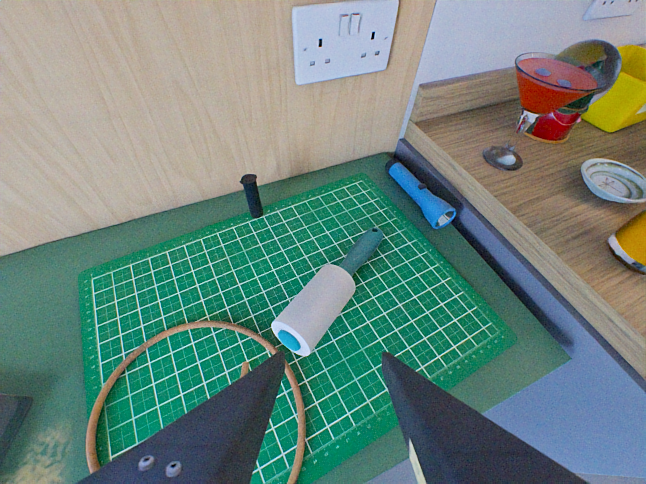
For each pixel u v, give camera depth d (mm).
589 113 527
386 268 404
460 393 315
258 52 345
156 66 314
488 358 334
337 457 276
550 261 364
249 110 396
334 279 328
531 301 396
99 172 377
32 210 378
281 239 429
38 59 270
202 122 382
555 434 428
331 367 325
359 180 509
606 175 433
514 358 338
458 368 327
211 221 451
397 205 480
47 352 330
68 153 344
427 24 402
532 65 368
